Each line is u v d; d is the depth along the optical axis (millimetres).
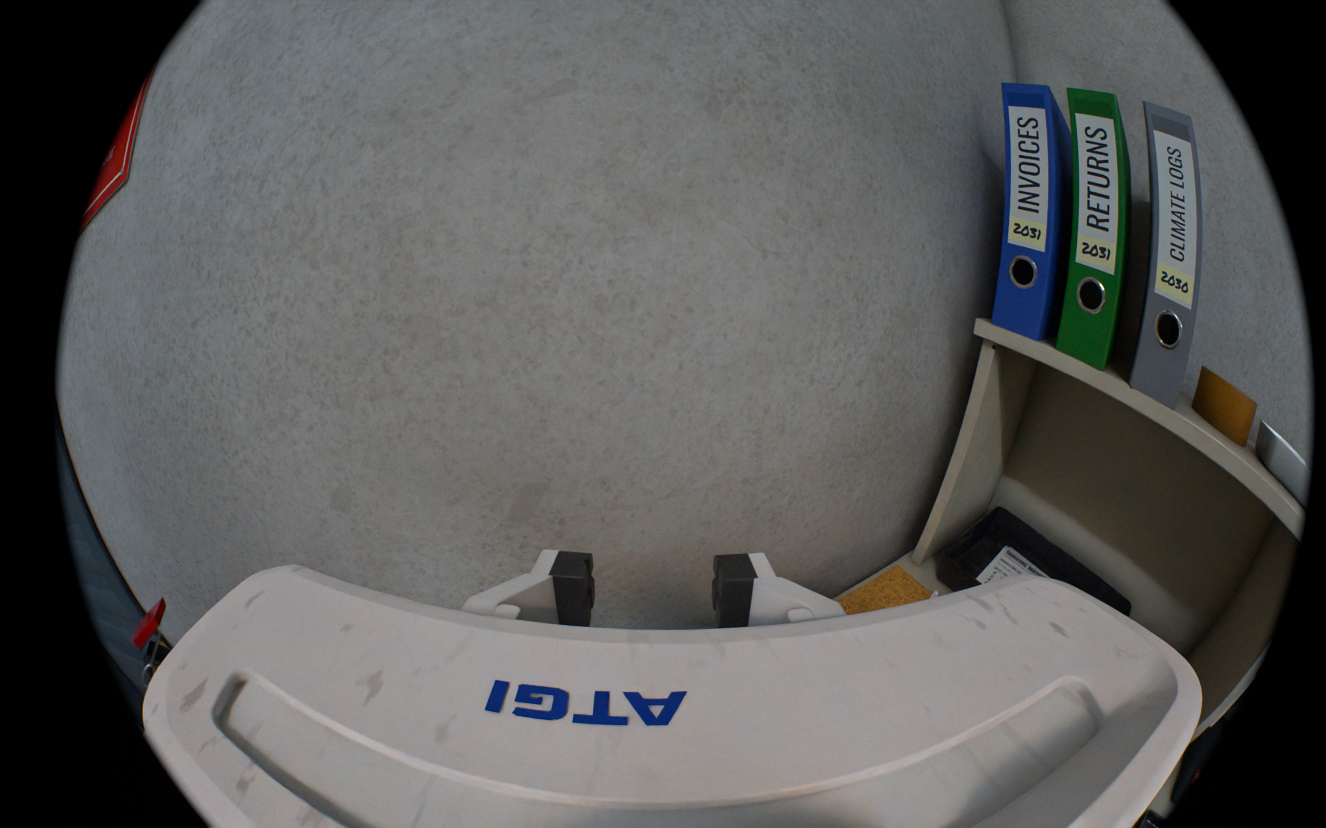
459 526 250
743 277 272
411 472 222
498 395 232
